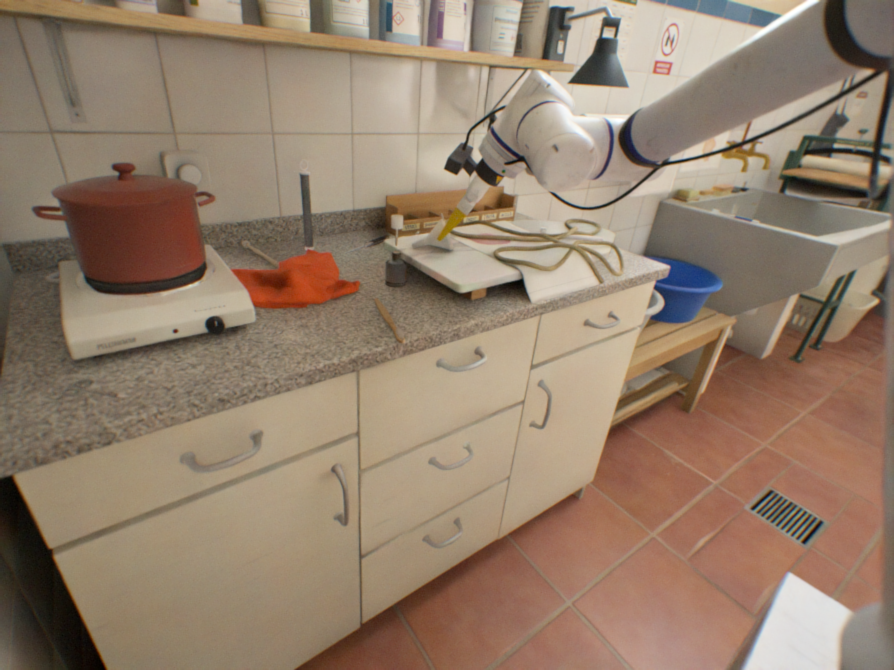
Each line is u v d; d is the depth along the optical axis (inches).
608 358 51.56
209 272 32.65
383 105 48.12
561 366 46.49
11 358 26.70
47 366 26.27
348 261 43.64
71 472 23.43
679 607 53.61
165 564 29.05
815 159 99.56
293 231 47.50
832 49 17.63
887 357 11.16
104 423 22.59
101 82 35.04
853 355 110.50
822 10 17.65
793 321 124.77
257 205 45.10
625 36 63.46
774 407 89.64
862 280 121.74
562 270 40.66
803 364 105.09
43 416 22.75
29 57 32.47
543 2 47.35
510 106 33.47
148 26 29.24
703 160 80.35
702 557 59.57
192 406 24.55
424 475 40.89
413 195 52.64
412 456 38.76
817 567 59.61
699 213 80.36
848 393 95.87
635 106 70.85
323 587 39.30
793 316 119.72
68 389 24.64
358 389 32.30
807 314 117.03
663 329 72.99
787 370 102.28
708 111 23.33
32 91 33.21
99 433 22.42
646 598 54.24
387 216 51.59
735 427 83.53
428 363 35.08
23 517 34.81
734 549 60.98
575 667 47.37
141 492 26.05
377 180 51.29
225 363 27.67
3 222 35.23
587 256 41.99
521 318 37.74
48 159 35.16
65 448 21.84
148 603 29.57
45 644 32.33
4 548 29.63
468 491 46.35
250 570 33.51
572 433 54.34
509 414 44.70
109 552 26.50
